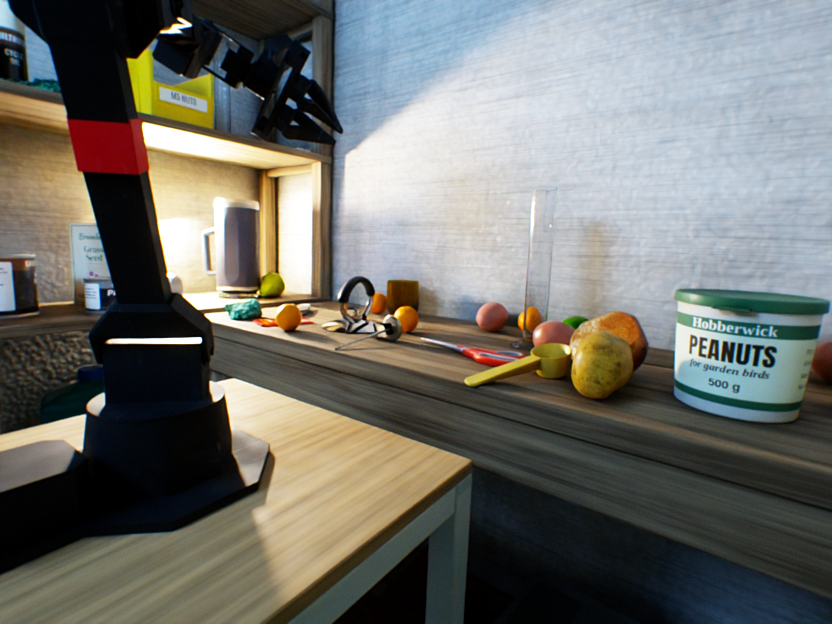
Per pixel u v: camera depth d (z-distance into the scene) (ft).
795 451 1.323
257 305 3.236
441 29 3.450
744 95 2.377
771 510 1.298
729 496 1.358
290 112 2.235
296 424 1.987
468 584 3.192
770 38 2.293
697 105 2.505
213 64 4.275
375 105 3.914
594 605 2.552
